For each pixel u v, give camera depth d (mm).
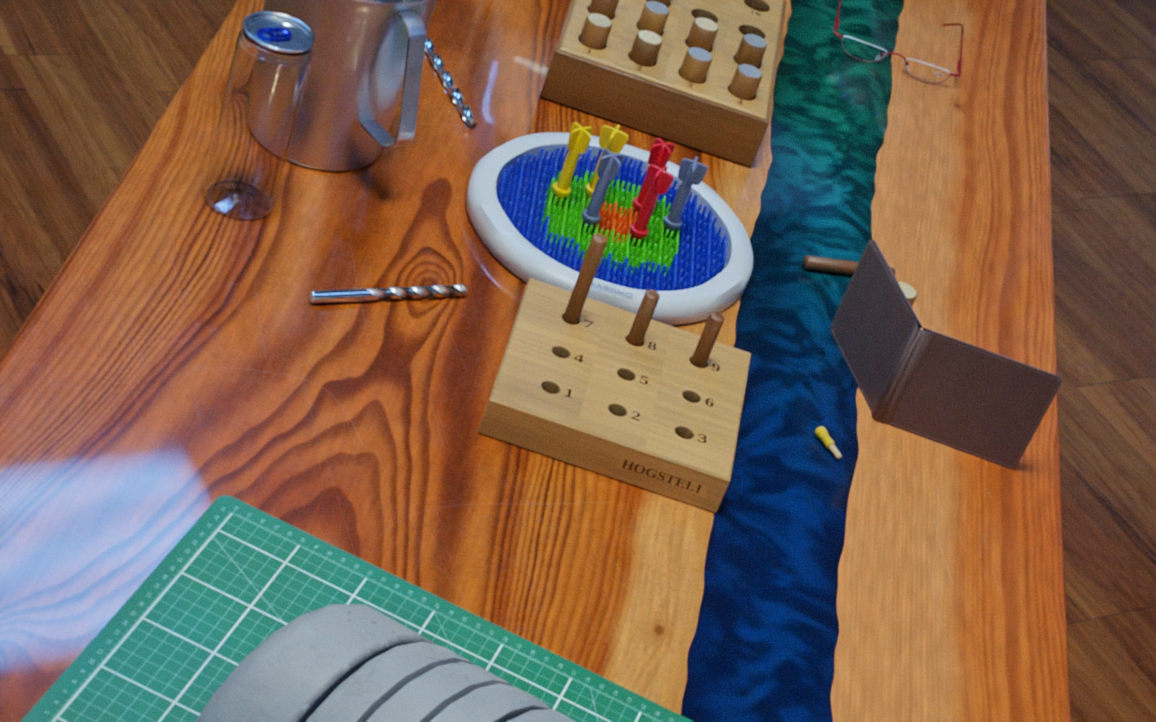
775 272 1928
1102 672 2871
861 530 1678
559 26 2164
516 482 1603
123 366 1577
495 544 1544
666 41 2086
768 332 1852
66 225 2969
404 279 1759
